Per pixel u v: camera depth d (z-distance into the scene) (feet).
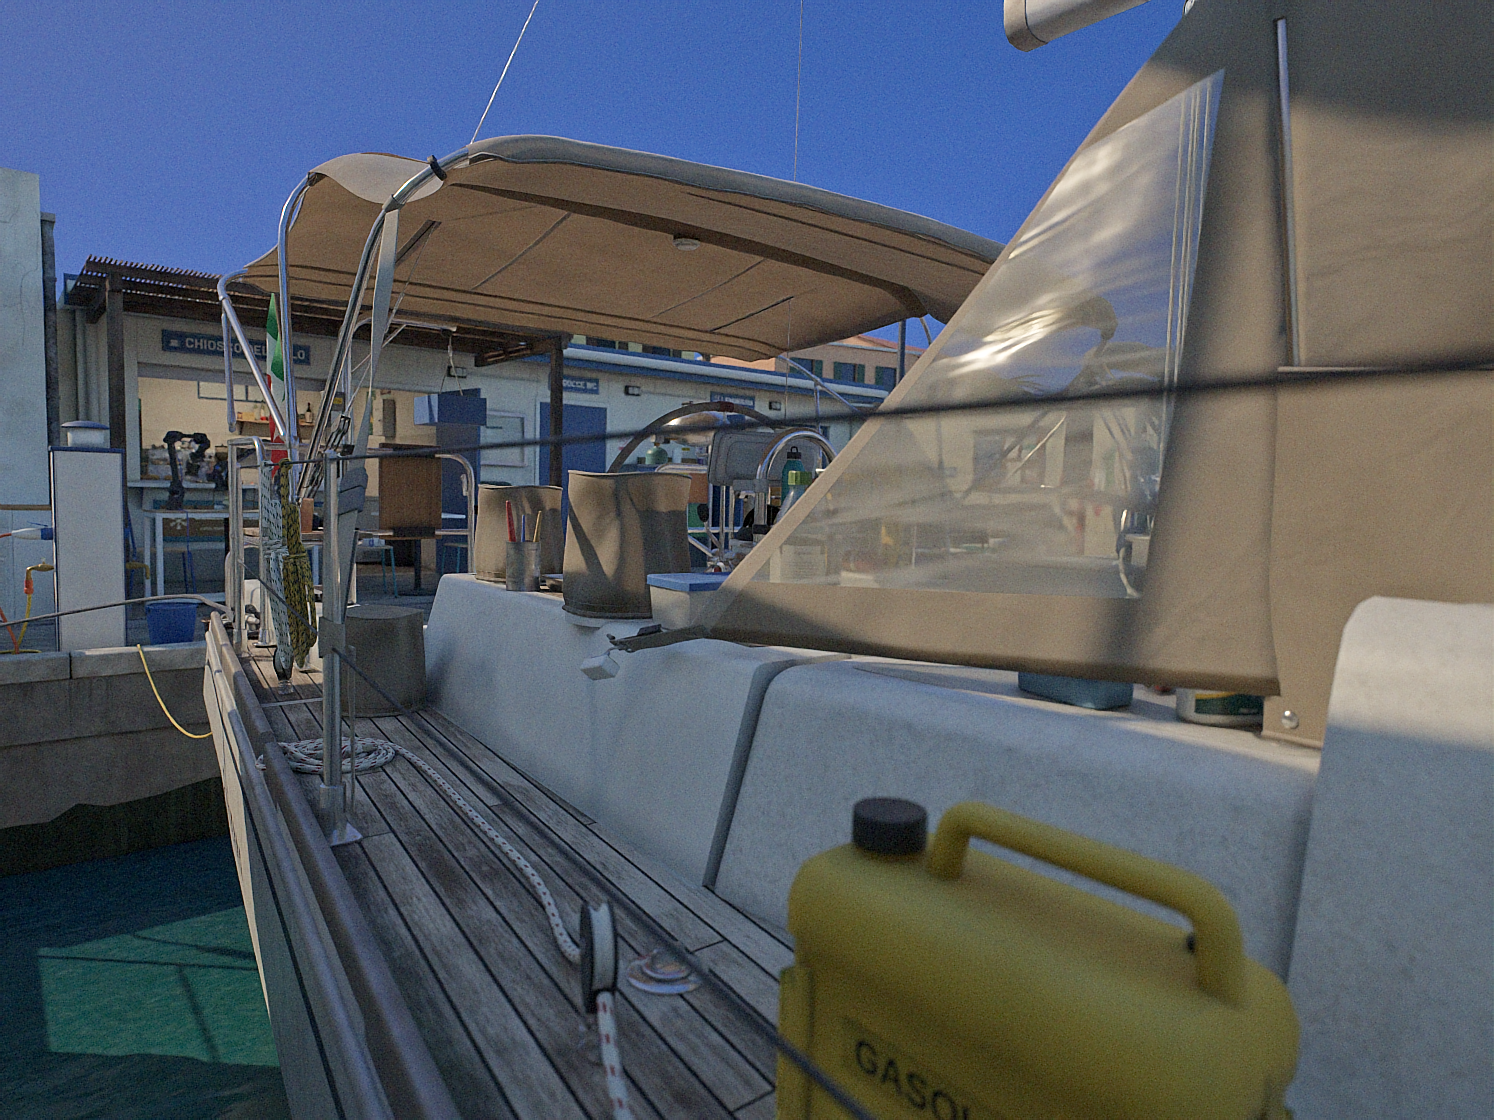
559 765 5.099
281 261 8.063
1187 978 1.591
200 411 39.700
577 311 13.514
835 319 14.334
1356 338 2.741
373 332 5.379
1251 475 2.889
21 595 20.685
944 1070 1.741
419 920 3.487
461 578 7.223
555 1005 2.941
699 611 4.634
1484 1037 2.029
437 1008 2.906
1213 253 2.980
